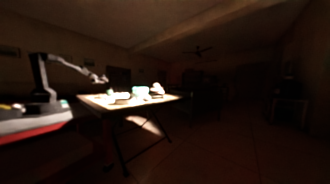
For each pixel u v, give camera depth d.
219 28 2.360
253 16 1.938
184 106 1.461
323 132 1.169
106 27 2.403
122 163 0.664
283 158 0.815
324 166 0.740
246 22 2.123
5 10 1.856
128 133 1.188
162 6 1.733
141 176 0.632
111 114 0.400
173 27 2.290
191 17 1.979
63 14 1.978
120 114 0.430
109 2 1.669
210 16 1.739
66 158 0.510
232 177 0.637
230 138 1.115
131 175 0.638
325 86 1.144
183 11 1.841
